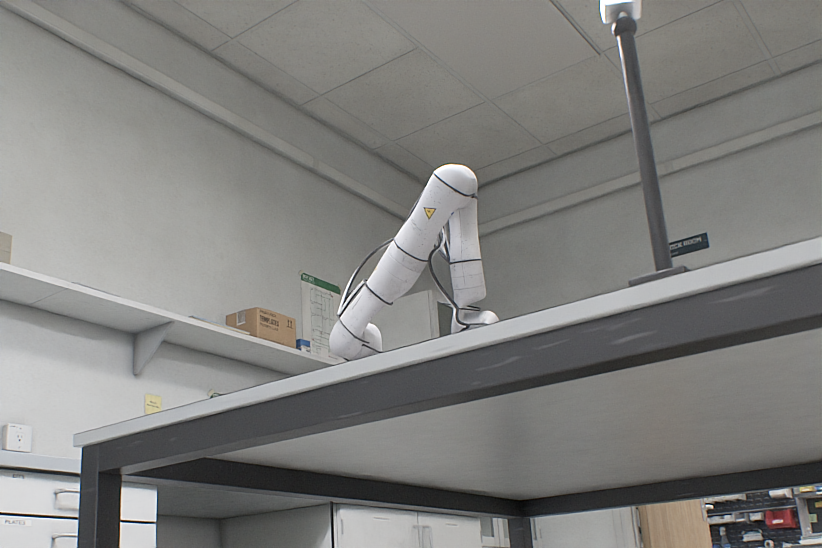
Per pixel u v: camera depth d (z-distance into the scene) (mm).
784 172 4338
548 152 5076
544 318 974
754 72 4403
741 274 850
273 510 3207
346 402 1140
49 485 2188
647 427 1559
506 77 4321
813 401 1413
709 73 4393
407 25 3902
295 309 4135
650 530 4552
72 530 2211
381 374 1114
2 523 2068
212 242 3790
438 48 4072
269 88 4329
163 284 3511
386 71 4246
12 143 3095
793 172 4311
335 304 4391
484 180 5376
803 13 3973
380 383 1112
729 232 4442
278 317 3689
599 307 935
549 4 3808
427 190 1882
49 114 3252
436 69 4250
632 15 1037
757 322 841
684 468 2073
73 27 3386
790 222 4270
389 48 4074
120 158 3480
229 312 3776
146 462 1376
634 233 4757
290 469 1803
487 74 4289
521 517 2516
